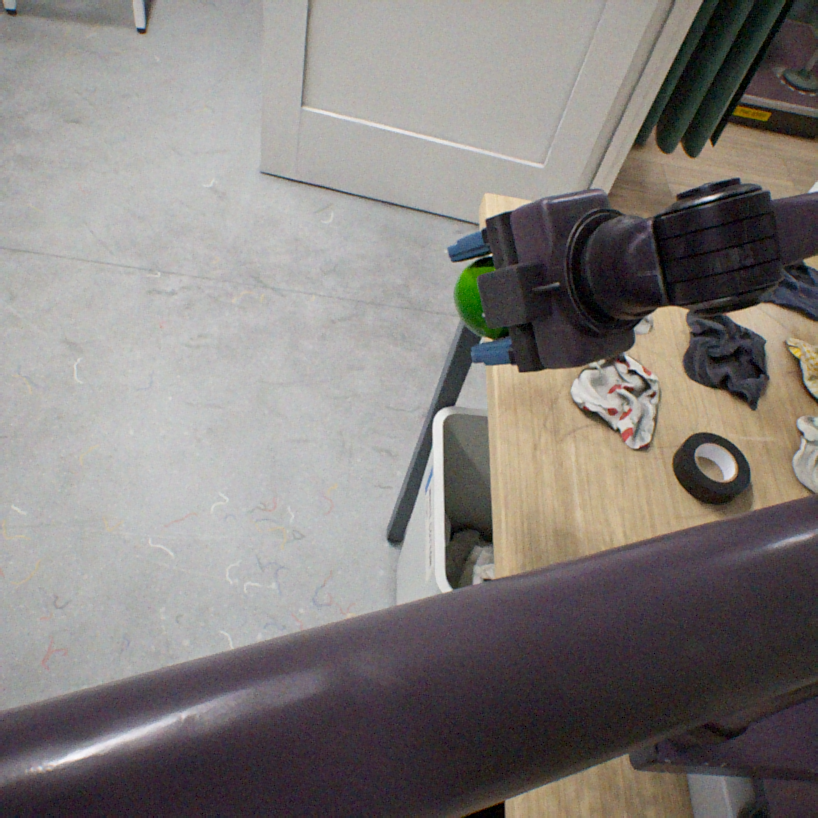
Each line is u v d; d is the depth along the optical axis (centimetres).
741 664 9.4
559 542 61.3
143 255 185.7
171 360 169.0
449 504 134.6
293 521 151.7
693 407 73.1
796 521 10.7
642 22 166.4
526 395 69.8
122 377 163.8
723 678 9.3
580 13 167.8
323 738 7.6
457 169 203.1
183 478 152.5
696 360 76.2
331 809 7.6
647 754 35.3
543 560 60.0
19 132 203.0
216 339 174.9
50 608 132.8
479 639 8.6
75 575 137.0
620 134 193.0
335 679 8.0
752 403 74.6
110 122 212.7
